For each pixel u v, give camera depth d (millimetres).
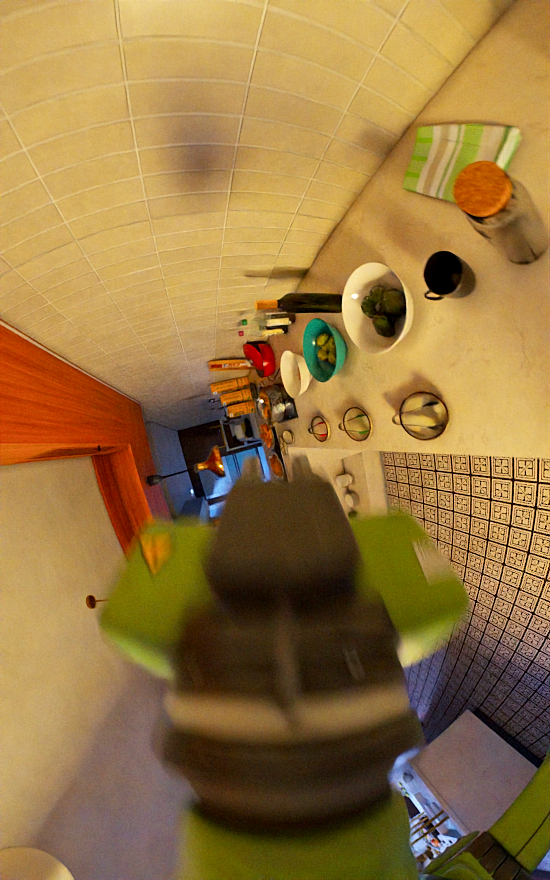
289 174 301
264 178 306
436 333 393
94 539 1194
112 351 934
